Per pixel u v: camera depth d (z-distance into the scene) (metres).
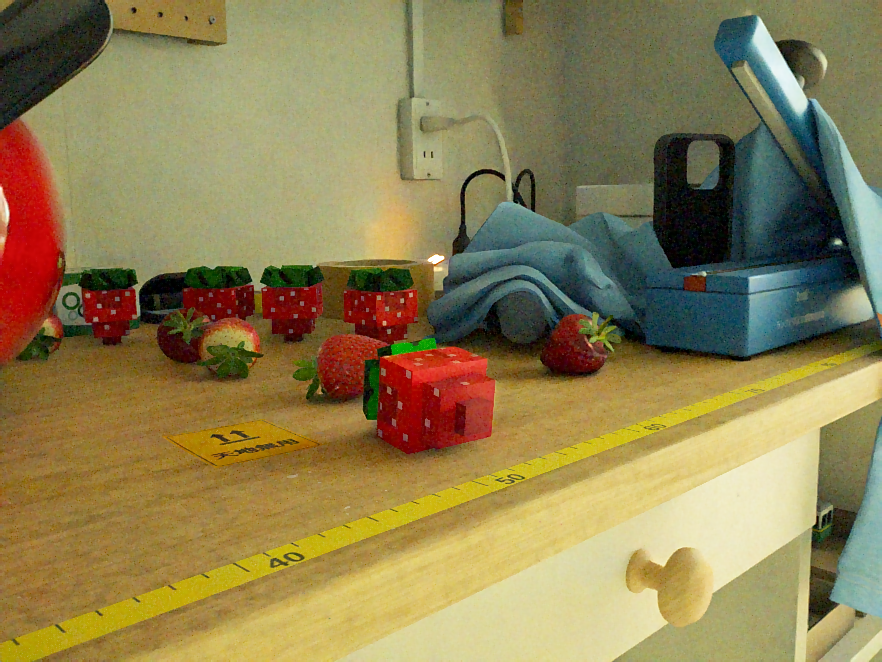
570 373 0.509
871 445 0.906
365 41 0.970
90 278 0.632
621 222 0.729
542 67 1.193
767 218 0.679
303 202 0.931
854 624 0.744
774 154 0.655
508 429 0.386
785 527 0.500
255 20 0.869
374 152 0.994
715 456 0.386
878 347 0.580
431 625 0.293
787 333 0.568
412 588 0.256
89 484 0.318
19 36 0.352
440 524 0.272
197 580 0.234
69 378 0.518
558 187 1.243
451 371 0.354
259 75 0.878
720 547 0.443
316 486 0.311
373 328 0.591
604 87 1.184
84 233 0.767
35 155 0.390
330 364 0.430
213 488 0.311
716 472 0.388
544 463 0.334
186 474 0.328
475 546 0.274
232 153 0.864
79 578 0.237
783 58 0.602
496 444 0.362
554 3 1.199
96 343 0.651
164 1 0.772
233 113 0.861
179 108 0.820
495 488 0.305
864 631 0.732
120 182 0.786
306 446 0.362
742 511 0.457
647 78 1.135
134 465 0.340
